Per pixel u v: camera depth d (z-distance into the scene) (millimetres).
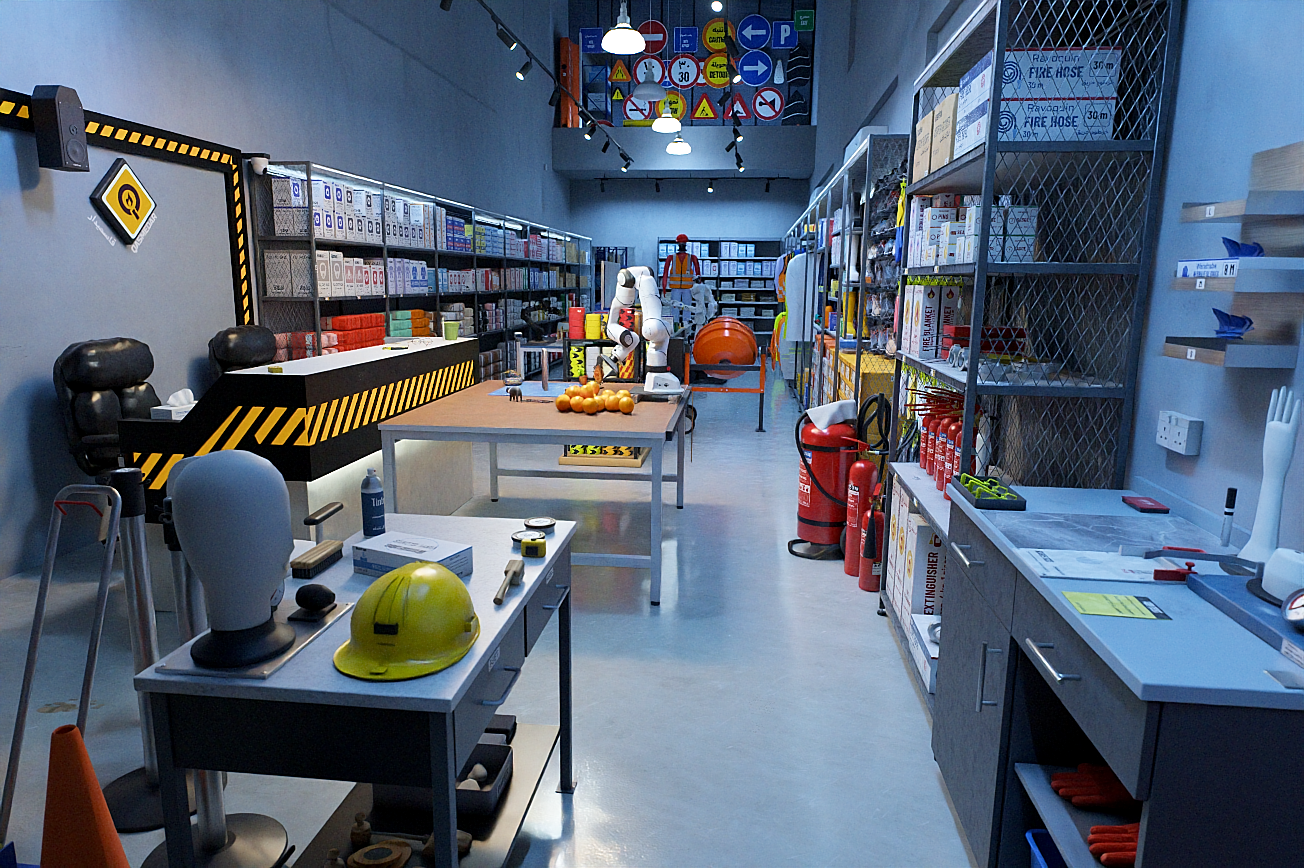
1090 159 2367
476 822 1967
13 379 4029
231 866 2038
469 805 1985
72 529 4415
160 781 1431
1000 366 2402
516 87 12487
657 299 4526
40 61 4145
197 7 5297
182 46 5170
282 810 2303
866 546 3877
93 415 4112
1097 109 2289
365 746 1378
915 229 3255
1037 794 1736
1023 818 1874
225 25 5583
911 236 3329
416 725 1359
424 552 1827
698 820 2280
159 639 3371
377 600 1433
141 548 2219
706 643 3392
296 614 1605
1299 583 1385
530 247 11834
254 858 2075
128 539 2196
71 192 4338
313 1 6683
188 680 1373
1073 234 2831
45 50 4172
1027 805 1867
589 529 4917
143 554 2226
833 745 2656
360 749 1380
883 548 3644
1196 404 2029
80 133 4092
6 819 1980
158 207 4980
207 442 3432
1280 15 1752
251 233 5950
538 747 2285
